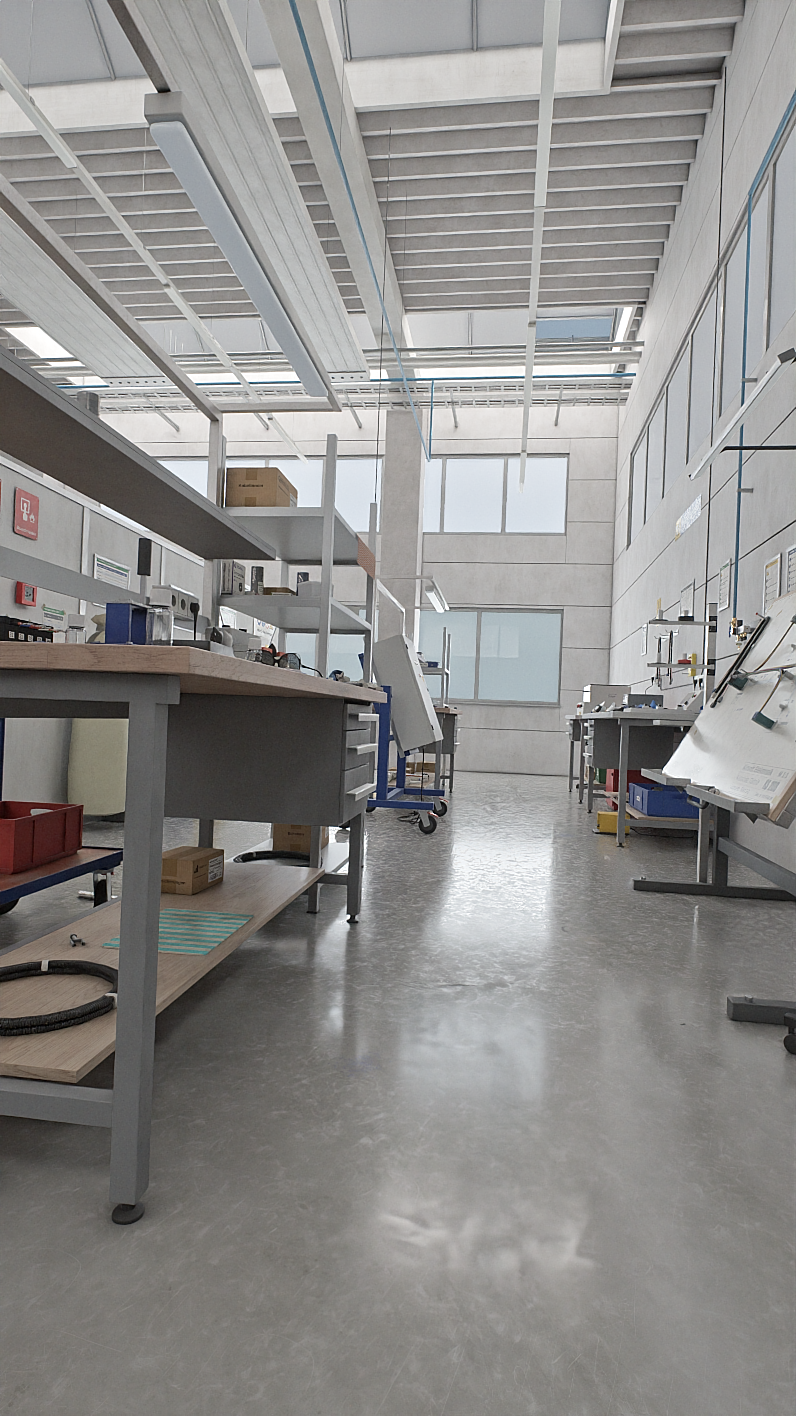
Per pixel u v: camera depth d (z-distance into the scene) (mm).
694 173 6607
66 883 3222
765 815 2066
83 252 8509
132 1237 1091
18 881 2162
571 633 10986
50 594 4411
